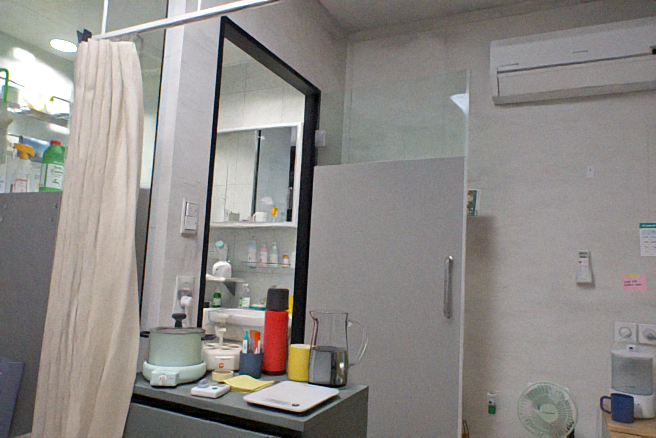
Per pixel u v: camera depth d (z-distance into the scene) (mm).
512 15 2502
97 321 1289
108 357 1234
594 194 2248
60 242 1363
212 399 1179
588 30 2167
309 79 2483
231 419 1182
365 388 1379
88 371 1270
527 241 2352
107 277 1314
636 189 2176
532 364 2282
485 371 2370
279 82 3094
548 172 2345
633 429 1783
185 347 1311
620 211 2194
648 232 2137
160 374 1255
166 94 1654
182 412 1535
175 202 1621
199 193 1729
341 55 2844
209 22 1774
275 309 1474
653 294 2105
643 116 2196
